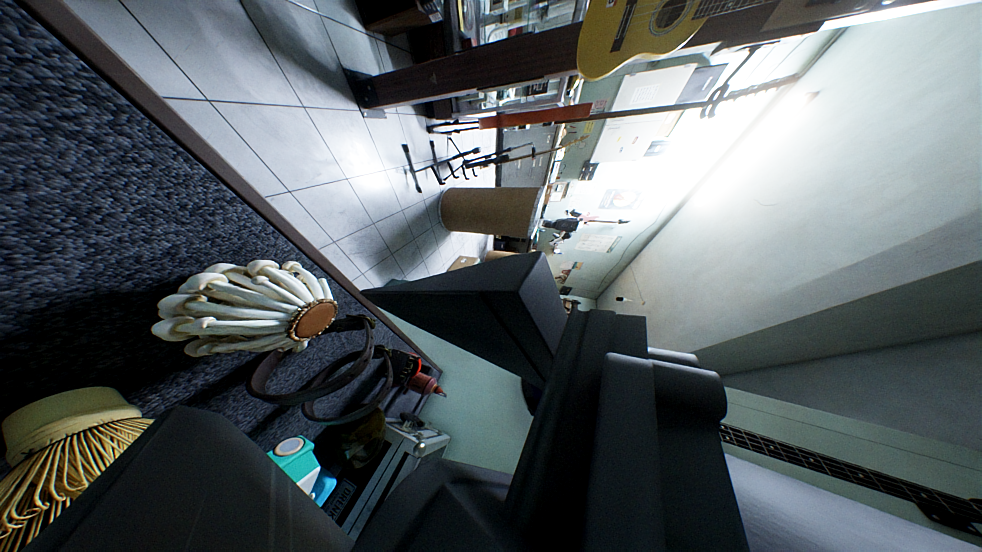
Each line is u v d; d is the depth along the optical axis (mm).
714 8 423
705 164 2446
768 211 1696
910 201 1028
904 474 481
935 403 820
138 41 440
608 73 545
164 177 117
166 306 105
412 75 768
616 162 2727
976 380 762
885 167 1145
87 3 388
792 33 467
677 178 2645
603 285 4690
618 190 2991
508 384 728
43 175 90
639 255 3665
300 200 803
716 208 2254
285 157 723
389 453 335
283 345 154
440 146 1534
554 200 3255
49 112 87
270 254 174
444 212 1766
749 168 2002
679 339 1670
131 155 106
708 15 432
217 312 117
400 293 61
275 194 728
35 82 84
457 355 842
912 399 868
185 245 131
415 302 61
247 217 154
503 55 646
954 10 1080
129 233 112
